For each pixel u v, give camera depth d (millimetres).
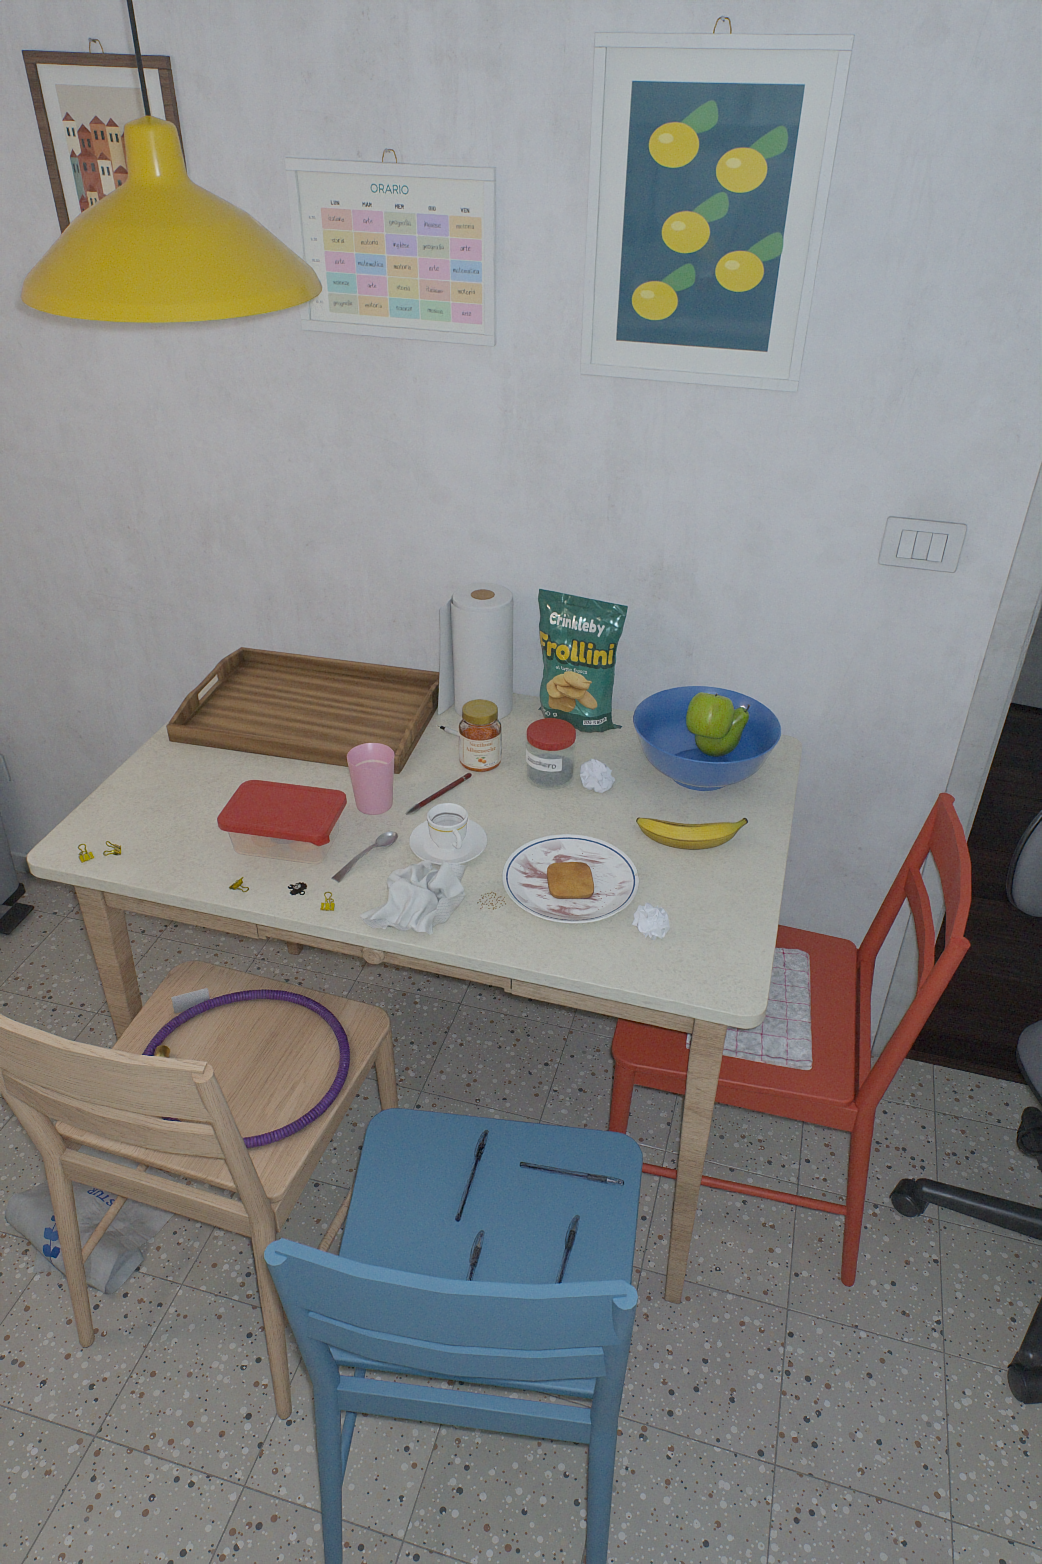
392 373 1809
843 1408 1734
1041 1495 1641
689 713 1782
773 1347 1810
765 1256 1941
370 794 1711
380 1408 1337
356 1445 1681
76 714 2441
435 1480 1642
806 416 1665
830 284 1560
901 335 1571
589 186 1564
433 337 1743
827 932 2191
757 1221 1997
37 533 2195
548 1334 1079
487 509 1894
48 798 2619
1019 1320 1855
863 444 1665
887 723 1905
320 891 1587
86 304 1096
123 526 2127
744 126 1481
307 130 1643
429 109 1582
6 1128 2147
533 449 1812
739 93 1462
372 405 1849
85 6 1638
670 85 1479
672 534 1826
